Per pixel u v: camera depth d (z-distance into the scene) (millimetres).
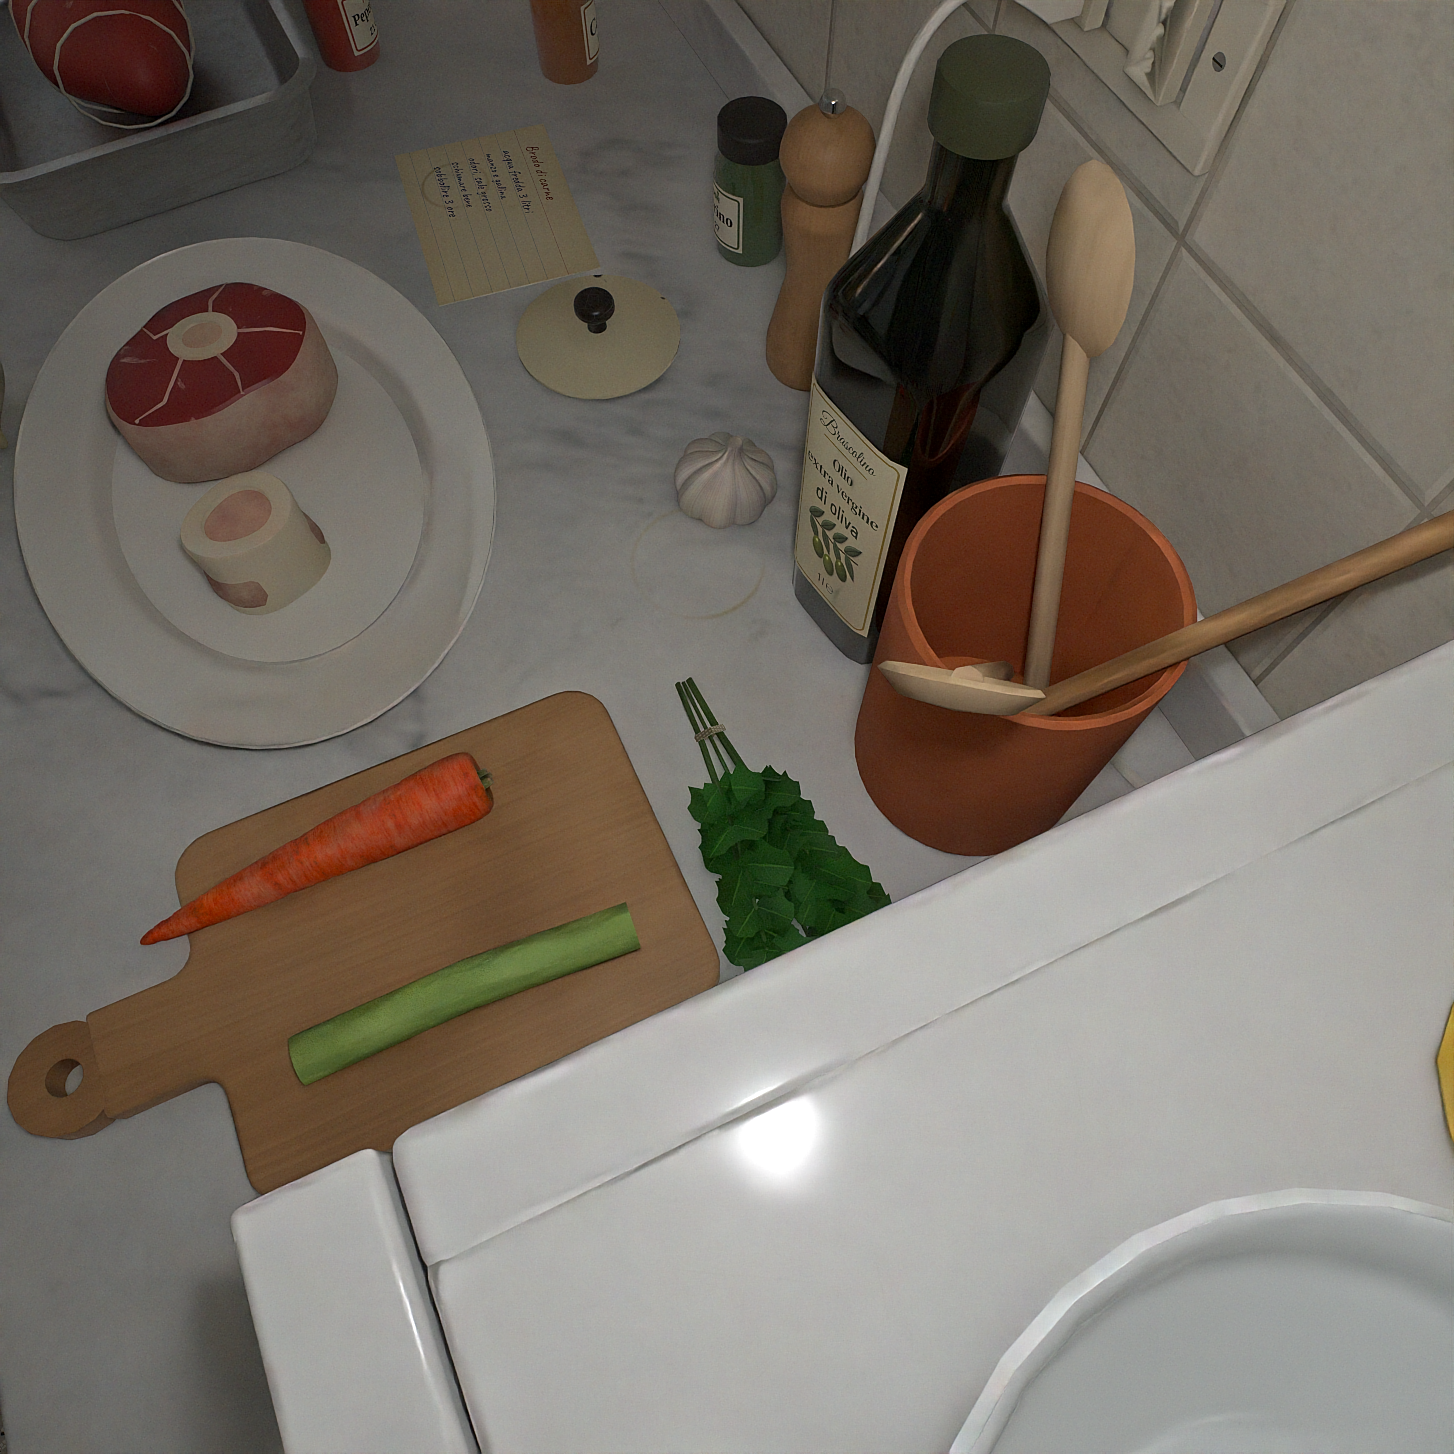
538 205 690
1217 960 212
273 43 729
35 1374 408
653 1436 177
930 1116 199
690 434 610
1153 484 504
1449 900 217
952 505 406
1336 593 320
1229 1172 195
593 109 734
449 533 551
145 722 529
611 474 597
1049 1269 188
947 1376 181
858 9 580
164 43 659
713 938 485
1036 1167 195
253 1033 449
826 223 522
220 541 509
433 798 464
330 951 465
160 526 571
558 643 550
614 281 650
